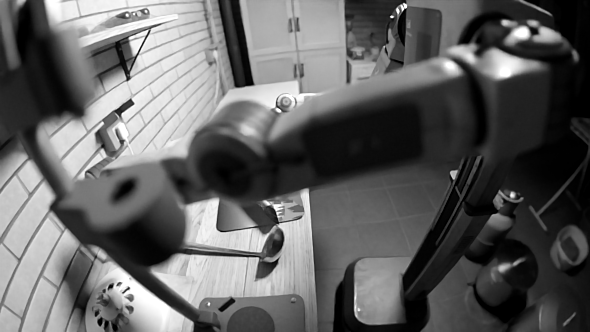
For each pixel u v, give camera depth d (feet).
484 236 3.267
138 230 0.373
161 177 0.444
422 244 2.443
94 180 0.462
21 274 0.642
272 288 1.395
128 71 2.131
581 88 6.808
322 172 0.669
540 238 3.465
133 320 1.026
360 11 6.529
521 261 2.418
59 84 0.228
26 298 0.605
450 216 1.818
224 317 1.184
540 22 0.494
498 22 0.520
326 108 0.586
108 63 1.800
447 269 2.063
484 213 1.468
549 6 4.772
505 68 0.388
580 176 4.350
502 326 2.391
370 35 6.784
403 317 2.594
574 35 5.168
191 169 0.709
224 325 1.141
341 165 0.647
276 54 6.044
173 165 0.766
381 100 0.531
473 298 3.092
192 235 1.801
